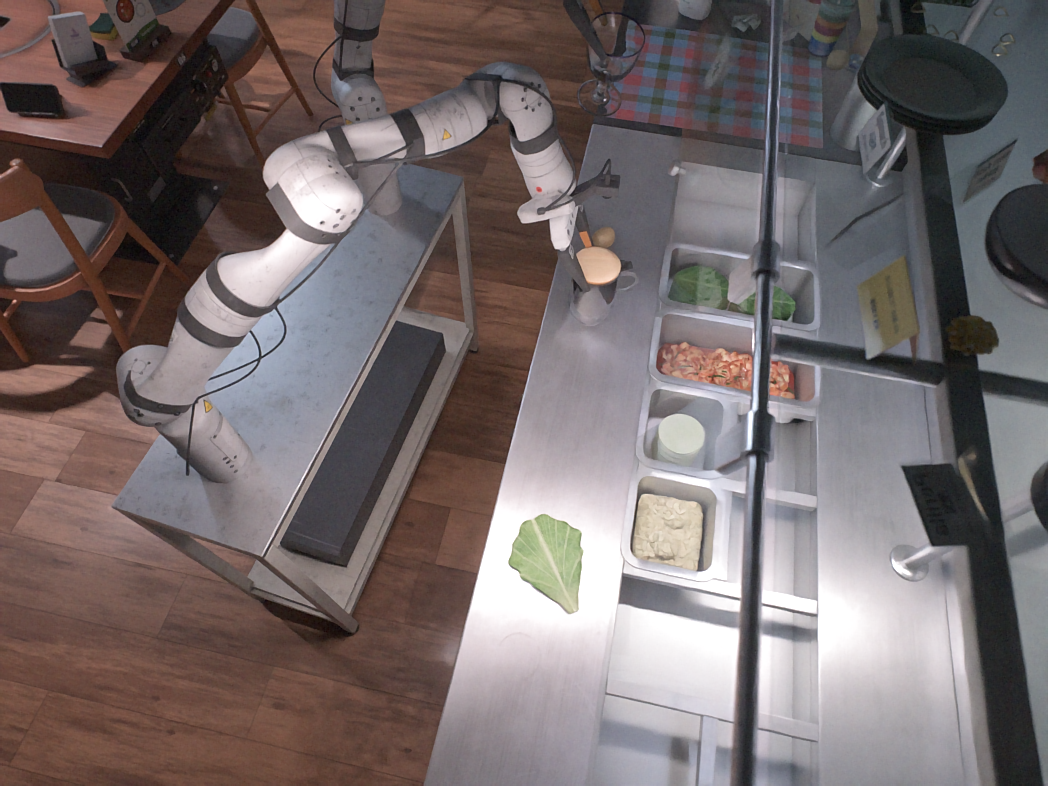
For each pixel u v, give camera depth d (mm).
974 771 879
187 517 1175
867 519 1082
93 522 1949
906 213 1434
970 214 1209
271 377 1325
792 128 1572
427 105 842
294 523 1702
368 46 1282
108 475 2025
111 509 1971
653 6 1820
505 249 2526
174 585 1863
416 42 3179
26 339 2268
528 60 3128
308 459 1237
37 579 1862
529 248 2531
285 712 1708
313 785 1628
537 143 934
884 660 972
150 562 1894
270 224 2563
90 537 1926
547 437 1144
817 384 1206
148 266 2443
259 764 1648
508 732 913
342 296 1432
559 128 2887
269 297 866
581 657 964
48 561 1889
